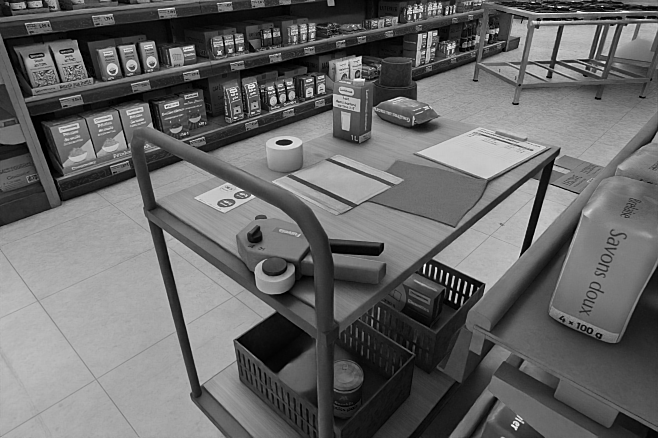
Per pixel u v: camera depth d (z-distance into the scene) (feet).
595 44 16.320
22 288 6.514
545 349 1.234
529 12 12.831
